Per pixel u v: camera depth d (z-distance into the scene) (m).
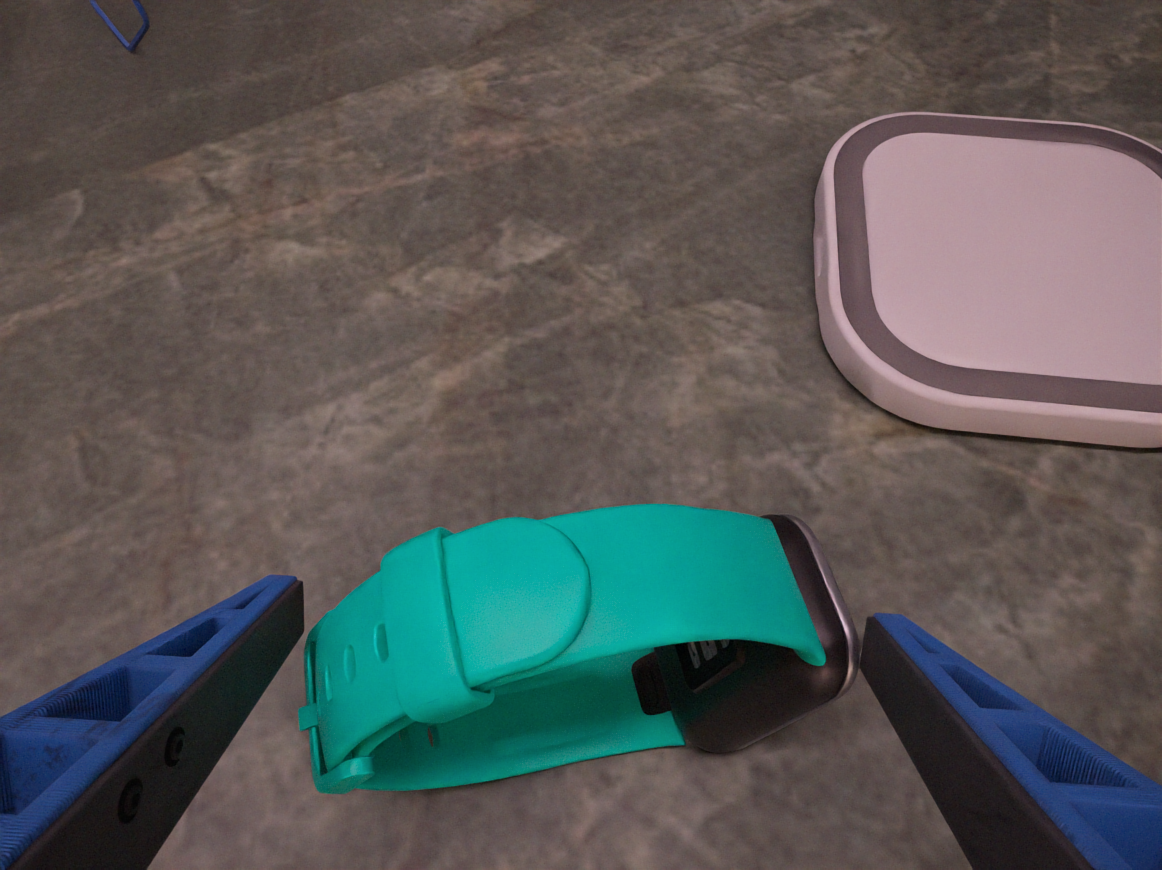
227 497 0.172
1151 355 0.172
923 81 0.238
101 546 0.166
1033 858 0.070
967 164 0.202
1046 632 0.156
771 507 0.169
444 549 0.093
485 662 0.086
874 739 0.146
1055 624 0.156
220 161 0.224
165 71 0.244
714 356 0.189
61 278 0.203
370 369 0.188
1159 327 0.176
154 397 0.185
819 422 0.180
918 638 0.105
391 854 0.138
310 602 0.160
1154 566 0.162
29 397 0.185
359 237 0.209
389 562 0.093
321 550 0.165
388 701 0.090
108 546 0.166
